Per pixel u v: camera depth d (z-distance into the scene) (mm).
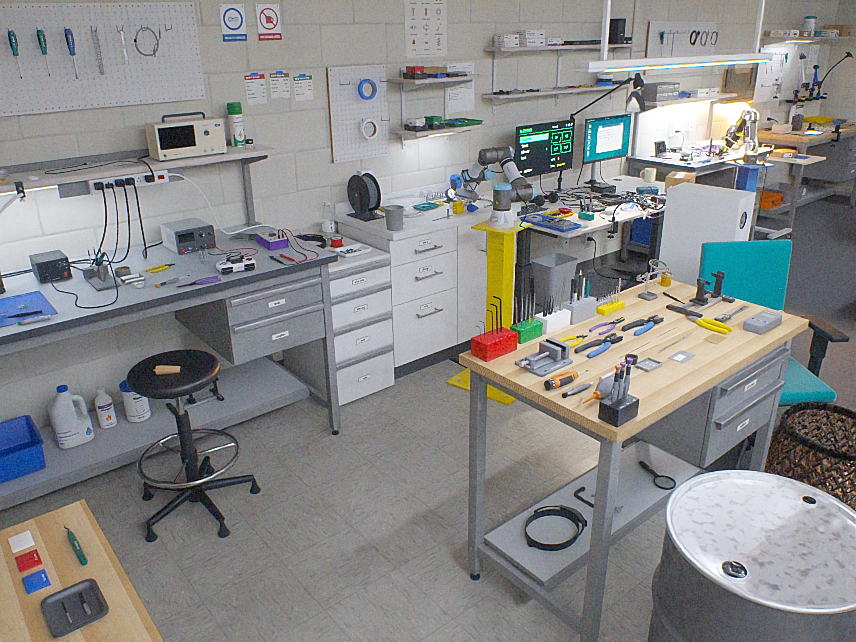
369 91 3644
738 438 2256
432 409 3492
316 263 2888
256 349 2860
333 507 2782
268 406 3246
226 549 2559
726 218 3192
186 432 2644
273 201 3502
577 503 2505
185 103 3078
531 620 2230
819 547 1504
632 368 1968
